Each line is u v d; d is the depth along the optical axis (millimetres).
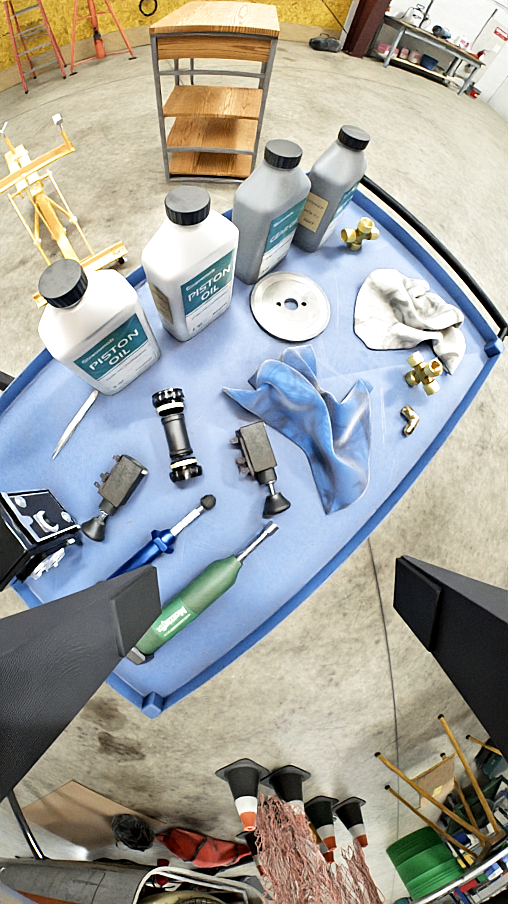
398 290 419
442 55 1375
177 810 1130
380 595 1310
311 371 406
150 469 422
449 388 468
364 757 1248
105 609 73
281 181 260
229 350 440
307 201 355
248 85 1492
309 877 359
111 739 1153
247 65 1533
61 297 205
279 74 1544
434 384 415
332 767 1230
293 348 411
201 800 1153
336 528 437
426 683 1304
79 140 1339
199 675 403
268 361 387
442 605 63
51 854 910
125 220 1322
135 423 424
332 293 459
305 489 437
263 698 1237
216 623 416
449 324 421
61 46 1078
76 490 412
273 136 1442
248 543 426
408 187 1500
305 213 380
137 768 1146
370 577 1311
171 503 422
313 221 387
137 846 835
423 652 1312
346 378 452
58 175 1311
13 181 804
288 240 396
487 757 1201
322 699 1257
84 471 414
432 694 1303
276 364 379
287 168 245
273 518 431
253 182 268
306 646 1269
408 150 1553
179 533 420
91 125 1355
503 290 1509
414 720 1285
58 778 1081
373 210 464
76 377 420
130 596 84
